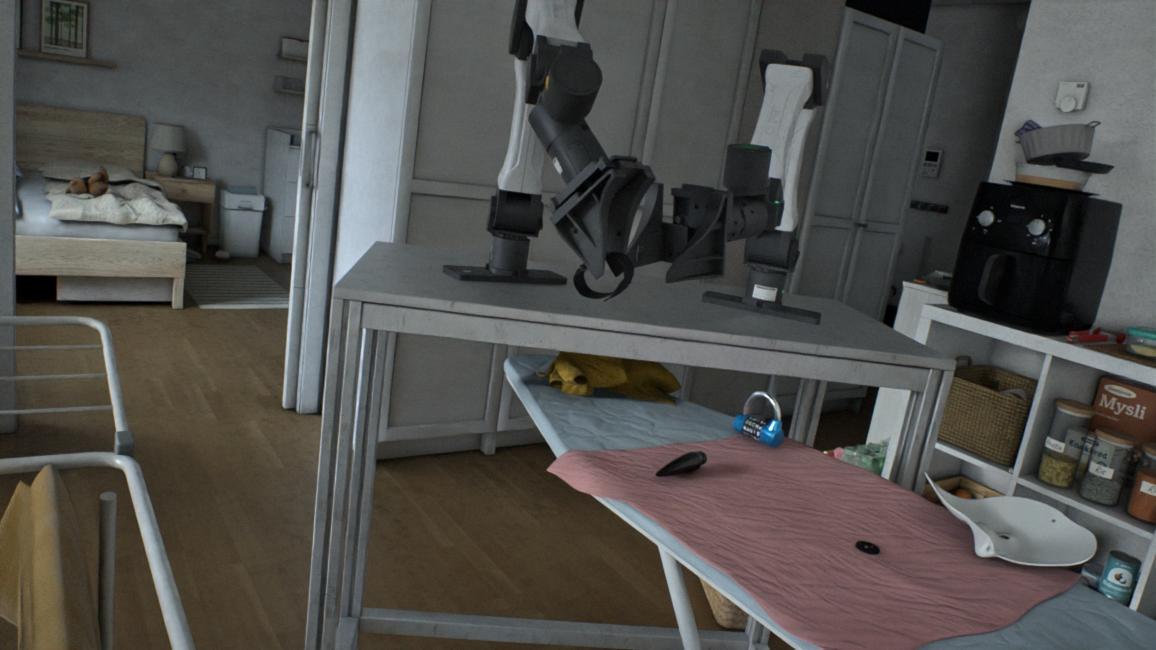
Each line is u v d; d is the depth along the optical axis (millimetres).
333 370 1110
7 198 2573
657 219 1029
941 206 5321
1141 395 2159
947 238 5305
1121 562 2042
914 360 1205
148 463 2695
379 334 1511
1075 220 2038
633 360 1286
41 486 696
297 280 3225
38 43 5526
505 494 2882
